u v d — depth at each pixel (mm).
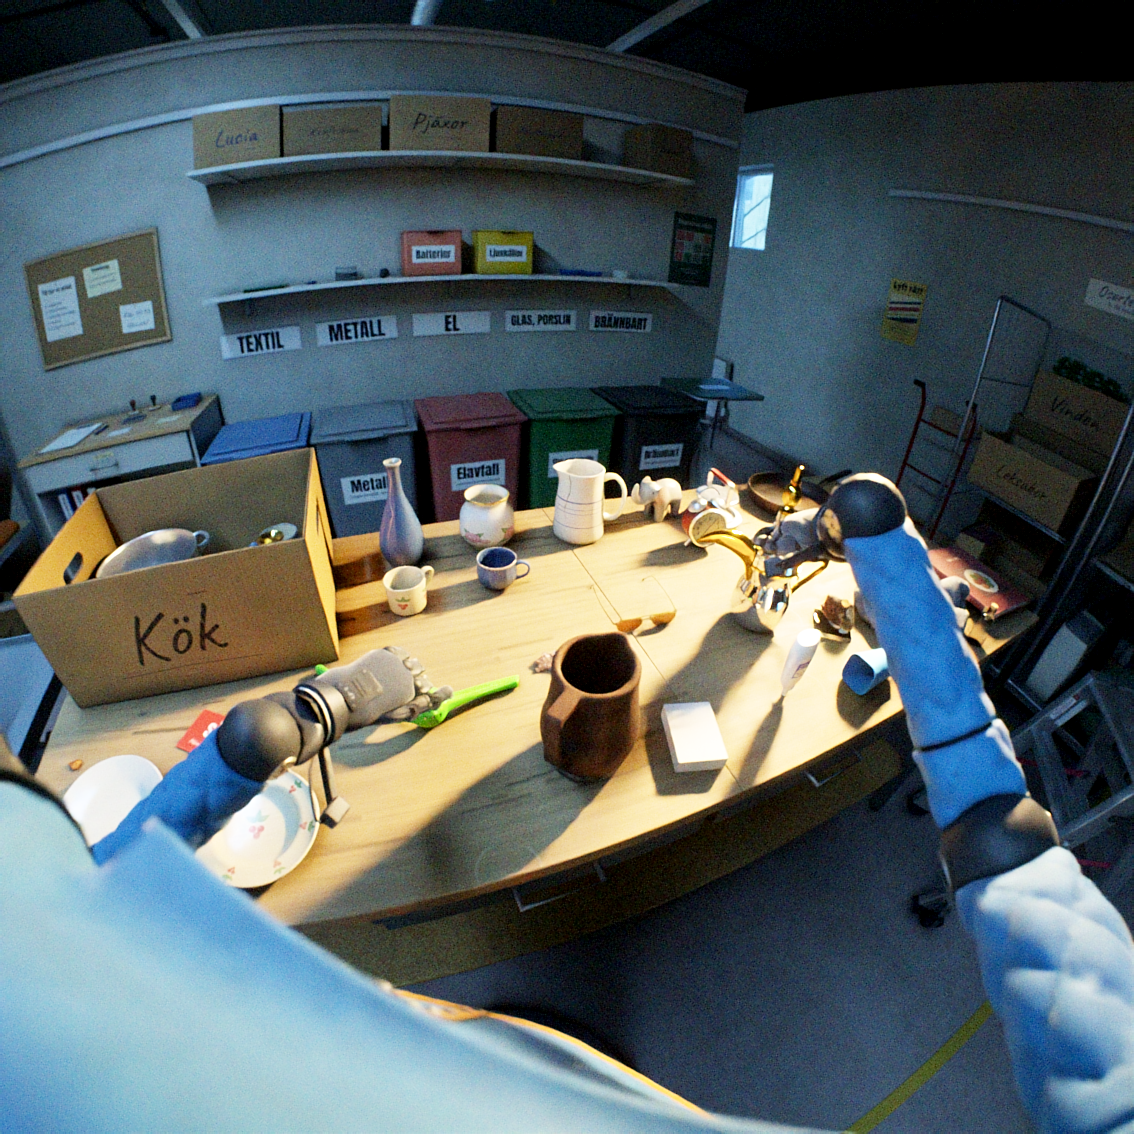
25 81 895
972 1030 794
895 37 1894
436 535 1148
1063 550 2013
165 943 95
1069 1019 102
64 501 1671
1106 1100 64
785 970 1058
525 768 653
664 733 712
